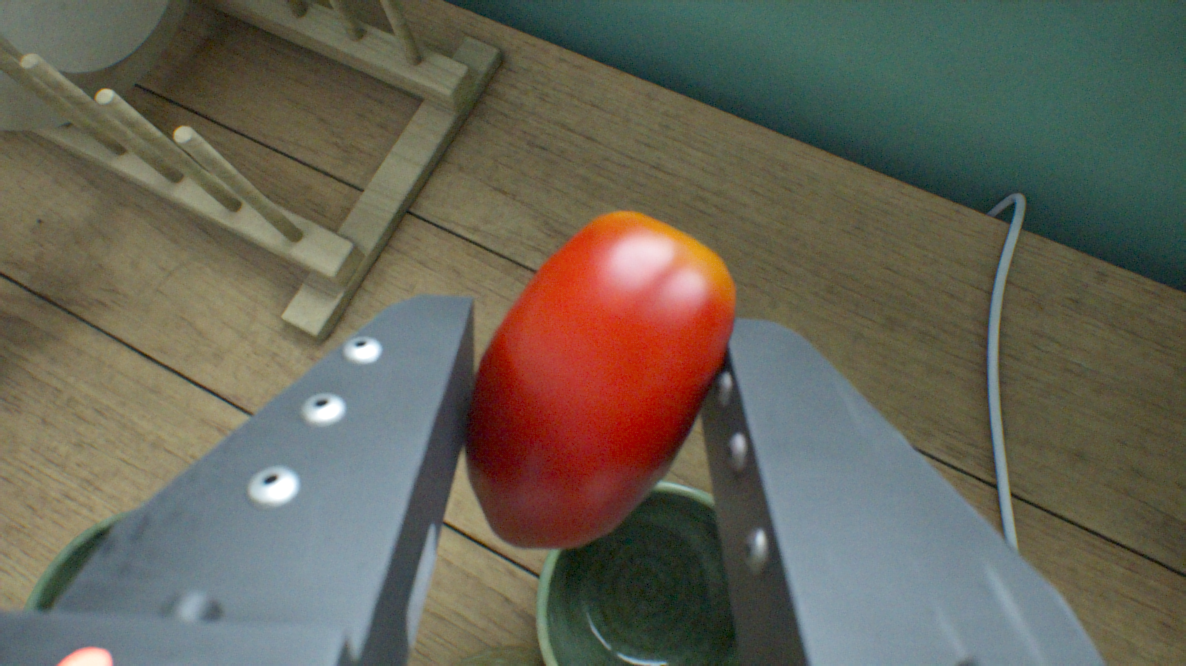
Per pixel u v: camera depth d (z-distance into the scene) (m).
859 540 0.085
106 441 0.347
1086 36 0.278
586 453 0.107
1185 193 0.324
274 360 0.356
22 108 0.333
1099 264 0.347
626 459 0.109
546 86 0.398
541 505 0.111
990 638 0.075
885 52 0.334
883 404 0.331
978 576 0.082
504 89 0.399
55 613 0.064
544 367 0.108
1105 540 0.308
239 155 0.395
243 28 0.424
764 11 0.347
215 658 0.061
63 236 0.385
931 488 0.094
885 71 0.345
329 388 0.103
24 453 0.348
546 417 0.108
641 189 0.374
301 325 0.348
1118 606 0.299
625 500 0.114
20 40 0.297
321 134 0.397
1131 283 0.343
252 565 0.076
